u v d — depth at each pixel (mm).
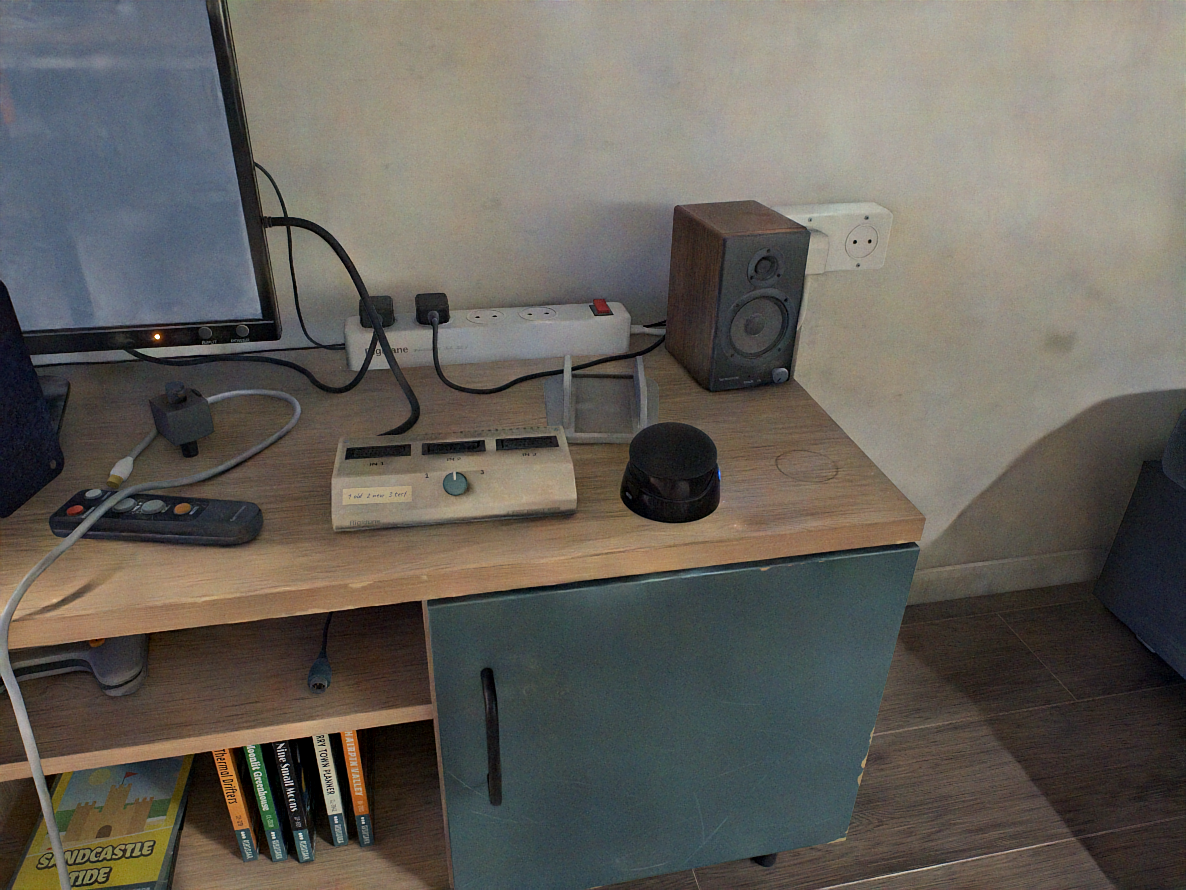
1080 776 1127
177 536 647
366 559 646
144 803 878
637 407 832
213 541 647
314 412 844
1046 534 1423
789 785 842
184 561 638
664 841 843
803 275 858
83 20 659
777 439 819
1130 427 1345
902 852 1025
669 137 972
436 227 966
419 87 892
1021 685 1265
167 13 668
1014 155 1074
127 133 702
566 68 913
